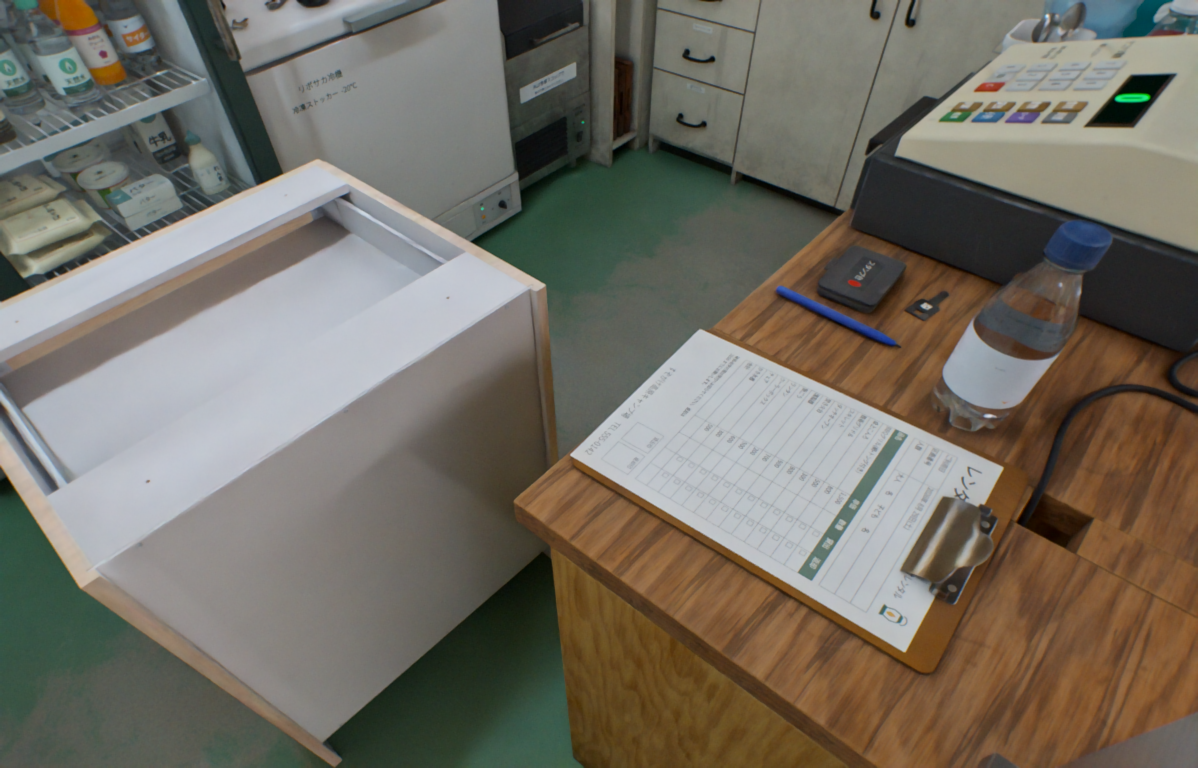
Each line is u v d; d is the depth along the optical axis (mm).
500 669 1376
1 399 839
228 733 1314
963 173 708
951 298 739
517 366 980
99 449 868
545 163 2432
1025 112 689
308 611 947
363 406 797
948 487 579
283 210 1042
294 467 771
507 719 1312
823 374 673
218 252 997
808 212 2362
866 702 471
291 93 1544
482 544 1216
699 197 2445
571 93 2331
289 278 1082
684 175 2545
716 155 2433
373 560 993
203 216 1045
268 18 1503
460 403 931
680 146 2538
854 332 710
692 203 2422
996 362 548
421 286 907
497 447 1066
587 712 931
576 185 2527
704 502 579
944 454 601
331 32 1532
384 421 839
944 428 623
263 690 976
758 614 516
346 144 1719
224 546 760
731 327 722
